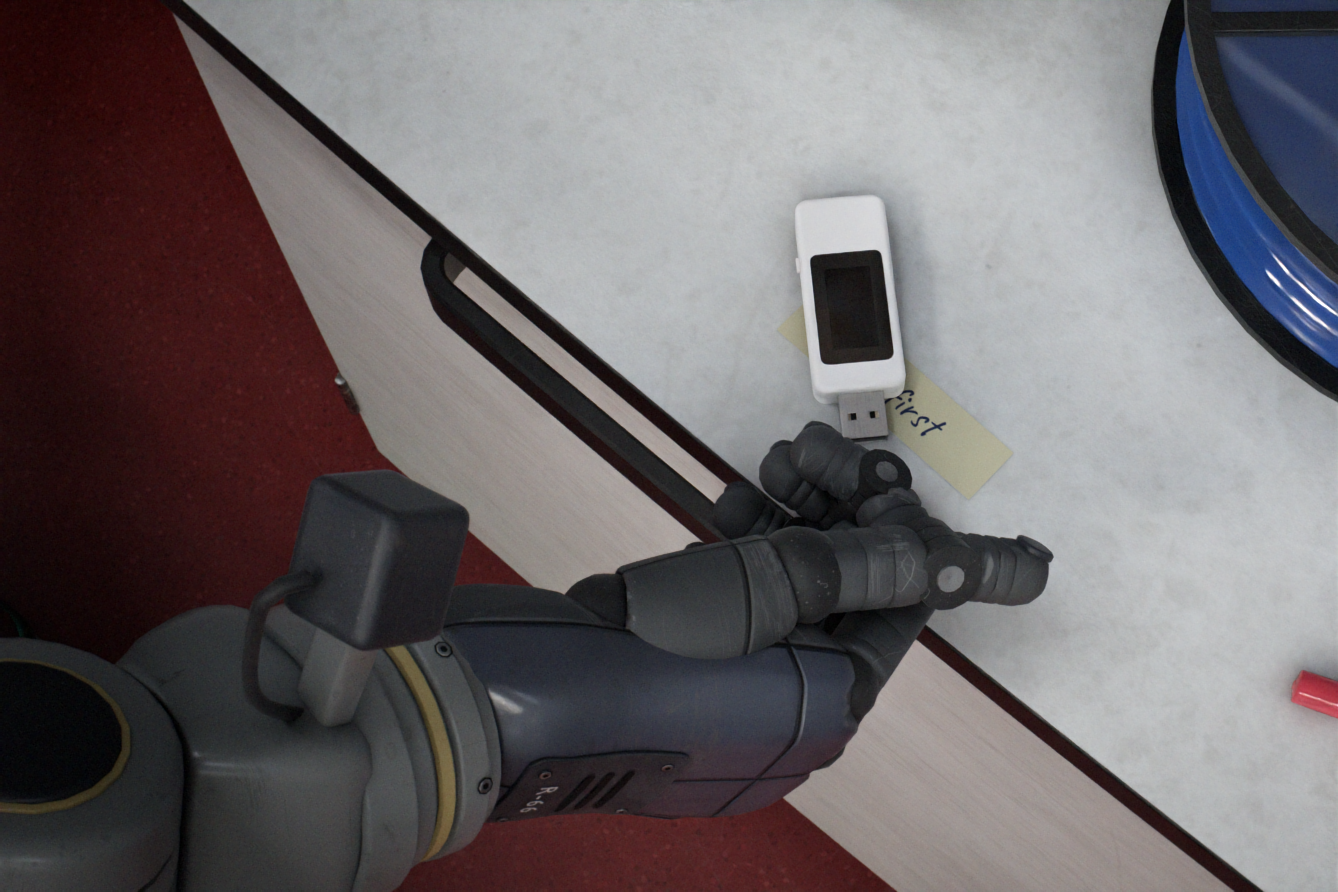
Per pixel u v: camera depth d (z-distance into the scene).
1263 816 0.602
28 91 1.628
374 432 1.394
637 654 0.507
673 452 0.893
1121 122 0.679
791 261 0.653
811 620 0.535
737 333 0.643
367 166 0.656
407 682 0.477
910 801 1.110
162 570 1.499
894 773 1.082
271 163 1.014
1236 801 0.603
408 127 0.659
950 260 0.657
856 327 0.634
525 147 0.660
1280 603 0.625
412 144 0.657
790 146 0.667
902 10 0.687
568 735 0.497
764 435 0.632
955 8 0.689
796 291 0.650
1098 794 0.851
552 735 0.495
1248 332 0.655
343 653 0.425
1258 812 0.602
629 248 0.650
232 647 0.463
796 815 1.475
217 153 1.622
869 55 0.680
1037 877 1.046
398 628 0.398
